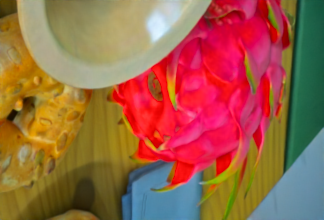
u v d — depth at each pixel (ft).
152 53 1.160
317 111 2.065
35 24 1.021
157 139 1.440
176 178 1.481
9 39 1.370
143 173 1.840
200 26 1.329
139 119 1.452
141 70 1.168
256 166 1.407
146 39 1.154
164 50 1.170
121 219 1.904
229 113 1.366
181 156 1.412
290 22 1.537
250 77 1.282
